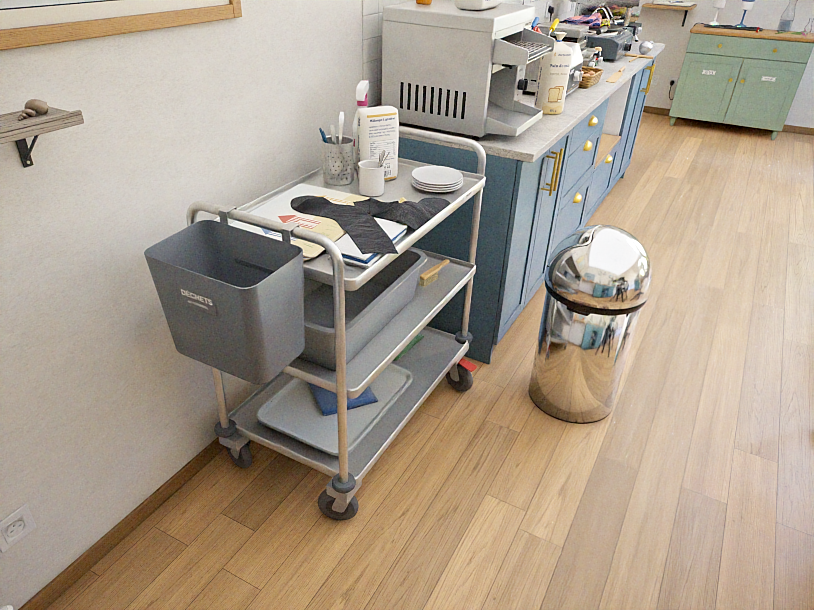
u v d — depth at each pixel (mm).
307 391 2052
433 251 2431
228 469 2035
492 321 2450
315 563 1752
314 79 1994
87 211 1406
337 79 2104
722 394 2448
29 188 1276
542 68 2418
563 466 2094
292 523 1863
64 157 1323
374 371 1627
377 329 1785
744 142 5318
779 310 3002
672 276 3259
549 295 2141
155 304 1663
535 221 2479
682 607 1682
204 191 1704
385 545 1809
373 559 1769
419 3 2162
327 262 1495
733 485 2053
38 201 1300
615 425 2275
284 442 1868
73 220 1382
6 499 1438
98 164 1397
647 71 3967
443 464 2083
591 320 2038
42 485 1513
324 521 1873
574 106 2602
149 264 1327
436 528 1864
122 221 1495
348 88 2177
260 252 1429
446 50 2049
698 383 2502
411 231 1659
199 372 1900
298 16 1845
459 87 2085
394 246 1529
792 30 5280
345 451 1652
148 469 1824
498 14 1998
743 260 3441
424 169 1972
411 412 1976
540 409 2330
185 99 1560
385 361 1672
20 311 1334
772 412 2369
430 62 2094
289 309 1365
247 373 1372
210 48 1586
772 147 5215
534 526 1883
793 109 5522
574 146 2712
